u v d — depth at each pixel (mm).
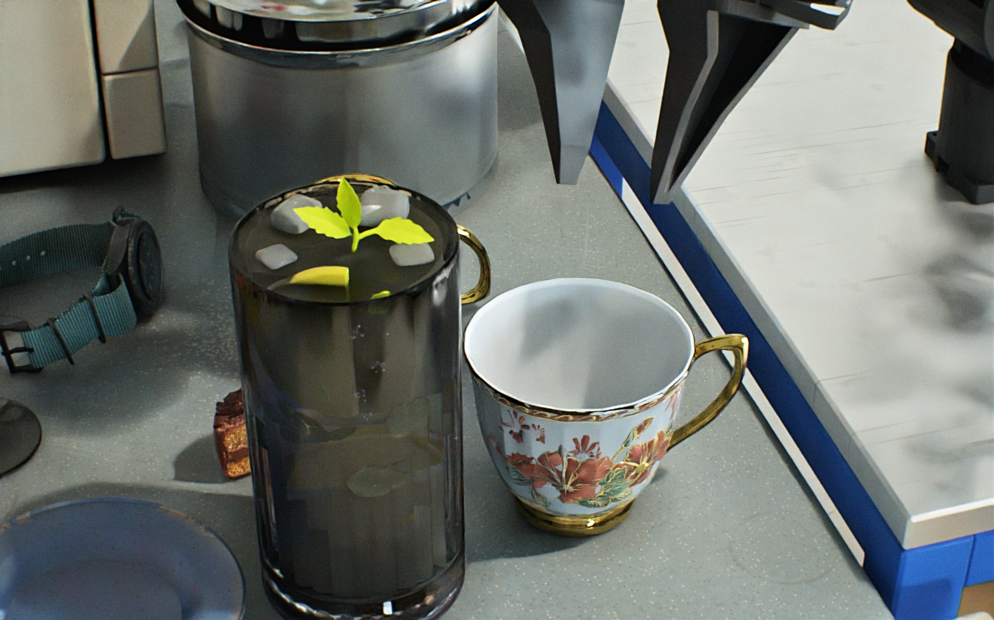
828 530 716
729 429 769
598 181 933
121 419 775
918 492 684
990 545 695
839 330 771
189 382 796
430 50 845
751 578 694
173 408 781
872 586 690
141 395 789
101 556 696
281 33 828
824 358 755
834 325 774
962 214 847
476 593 689
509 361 727
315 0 821
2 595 673
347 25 823
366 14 822
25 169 915
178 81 1025
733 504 729
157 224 902
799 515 723
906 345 762
